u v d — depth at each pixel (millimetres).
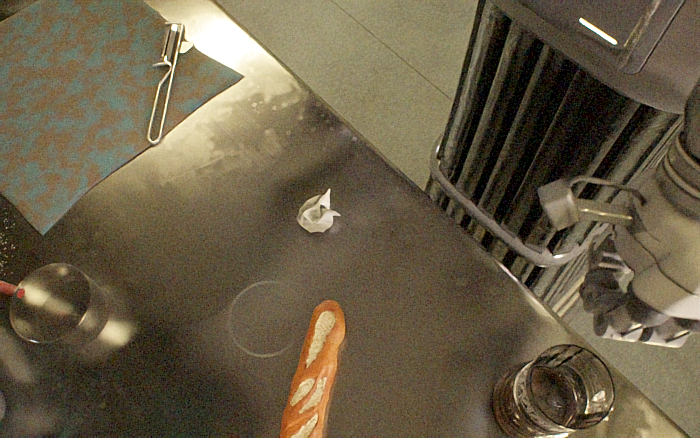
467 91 769
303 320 604
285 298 614
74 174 682
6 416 579
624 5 442
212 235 646
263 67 733
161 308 616
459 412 562
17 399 585
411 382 575
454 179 961
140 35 760
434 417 562
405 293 611
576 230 828
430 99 1802
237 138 694
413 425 560
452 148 890
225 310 612
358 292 613
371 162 673
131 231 652
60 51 755
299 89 717
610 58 490
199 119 707
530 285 1033
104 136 702
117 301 621
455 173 942
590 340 1495
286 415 546
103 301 602
